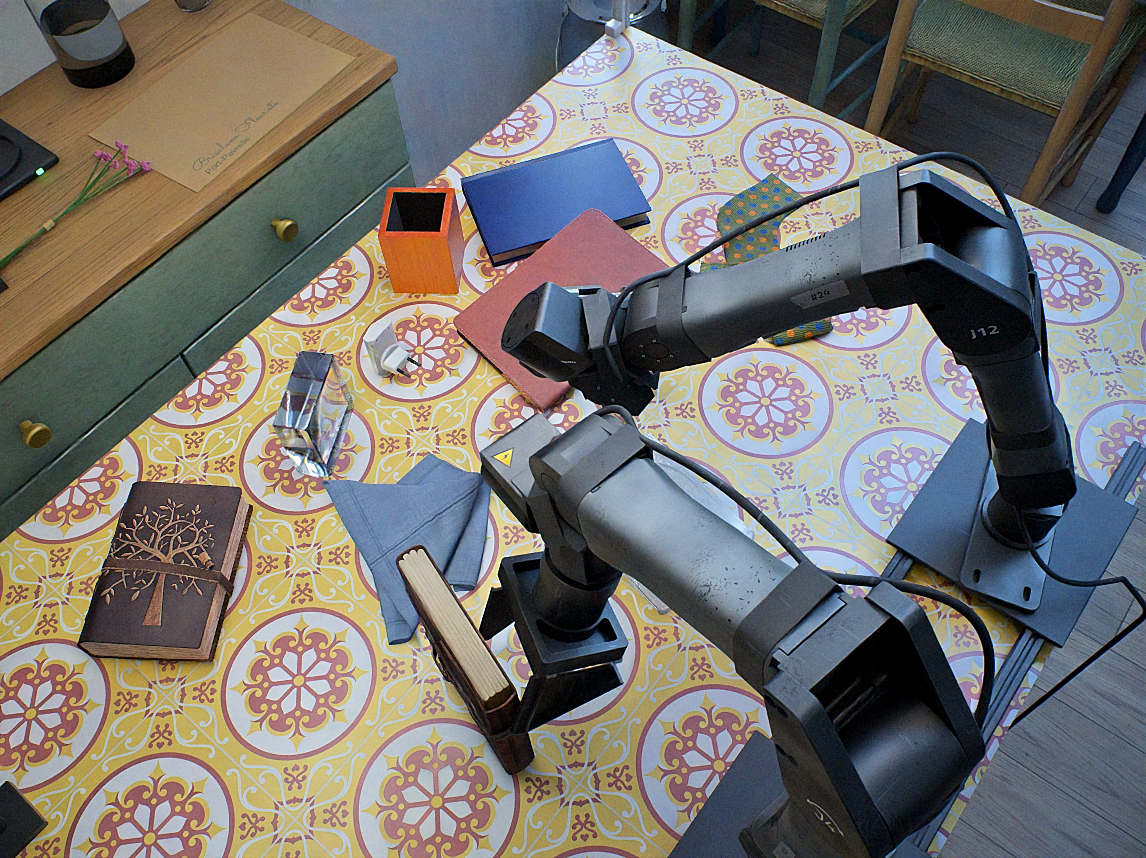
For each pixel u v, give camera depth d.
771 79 2.479
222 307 1.300
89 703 0.957
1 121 1.260
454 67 2.068
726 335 0.768
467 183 1.288
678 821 0.878
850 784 0.459
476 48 2.095
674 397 1.124
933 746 0.484
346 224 1.417
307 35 1.351
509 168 1.301
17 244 1.158
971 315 0.682
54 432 1.178
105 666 0.977
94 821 0.897
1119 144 2.306
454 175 1.334
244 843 0.882
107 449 1.263
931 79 2.455
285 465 1.095
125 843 0.886
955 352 0.743
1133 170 2.082
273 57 1.326
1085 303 1.174
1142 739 1.577
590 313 0.830
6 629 1.002
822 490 1.052
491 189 1.280
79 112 1.282
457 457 1.092
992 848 1.499
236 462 1.100
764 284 0.735
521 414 1.120
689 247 1.247
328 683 0.959
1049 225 1.243
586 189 1.272
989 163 2.289
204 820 0.894
